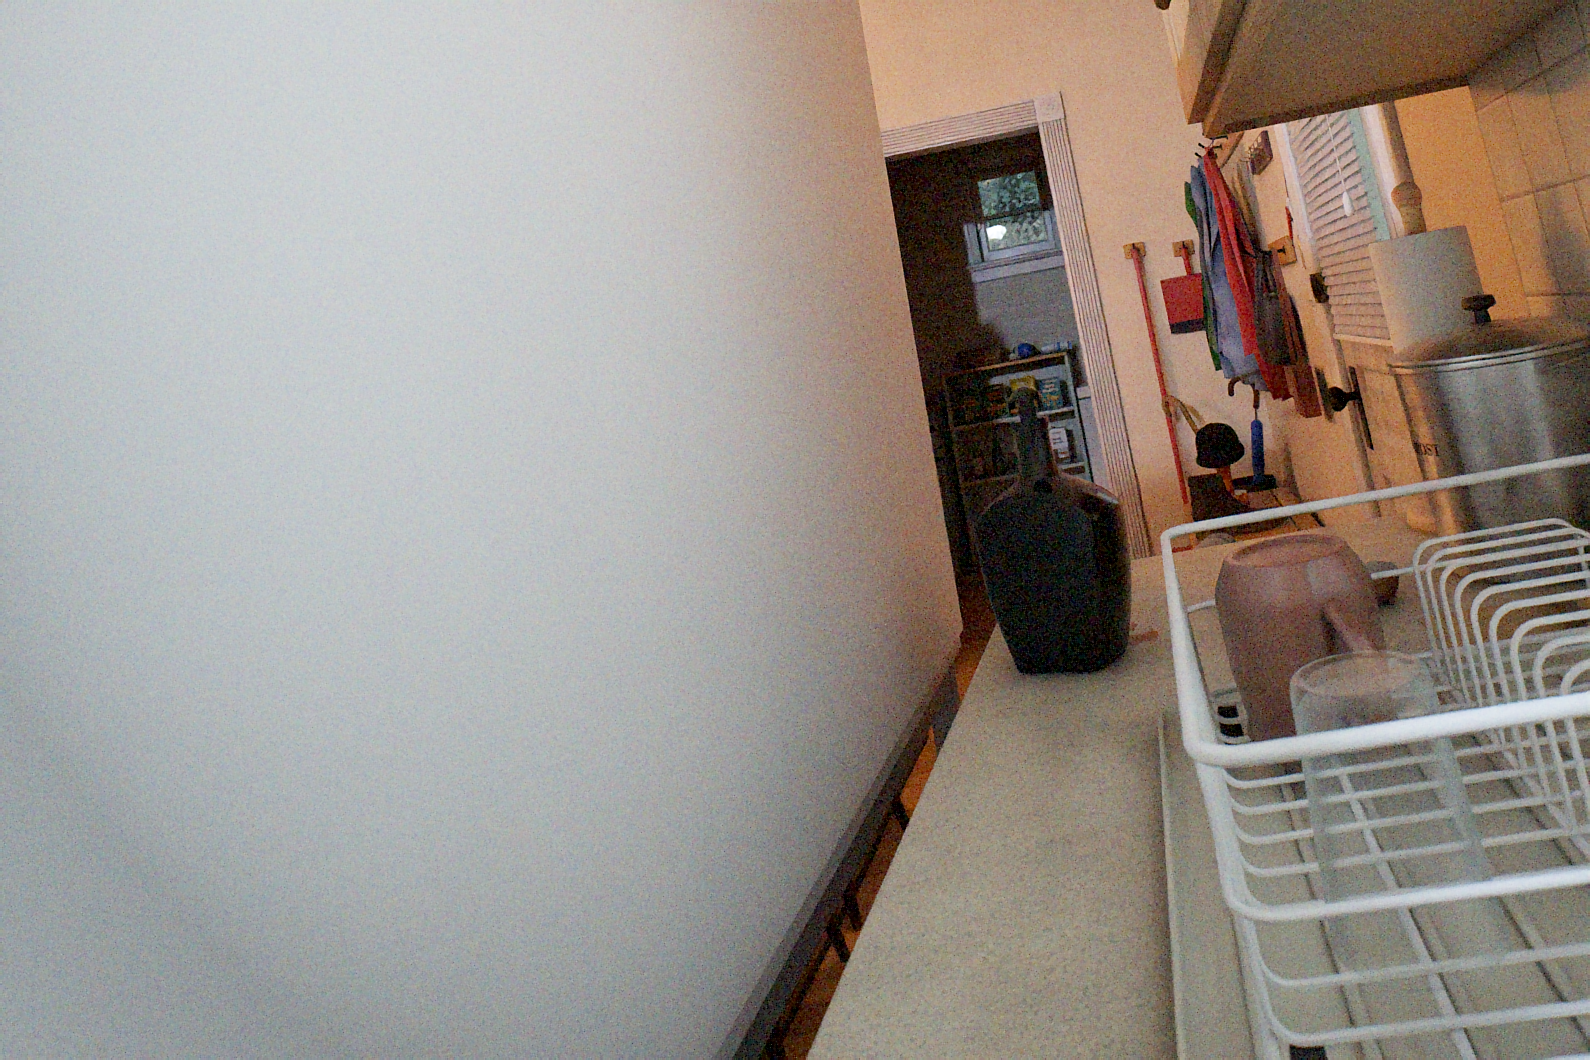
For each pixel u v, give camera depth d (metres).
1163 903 0.520
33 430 0.299
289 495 0.378
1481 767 0.585
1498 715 0.349
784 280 0.949
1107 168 4.674
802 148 1.086
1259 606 0.595
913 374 1.362
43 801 0.284
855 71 1.390
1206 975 0.451
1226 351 3.571
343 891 0.368
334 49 0.446
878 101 4.843
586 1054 0.475
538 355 0.548
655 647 0.602
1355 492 2.697
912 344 1.391
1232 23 0.845
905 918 0.551
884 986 0.495
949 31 4.861
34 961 0.275
